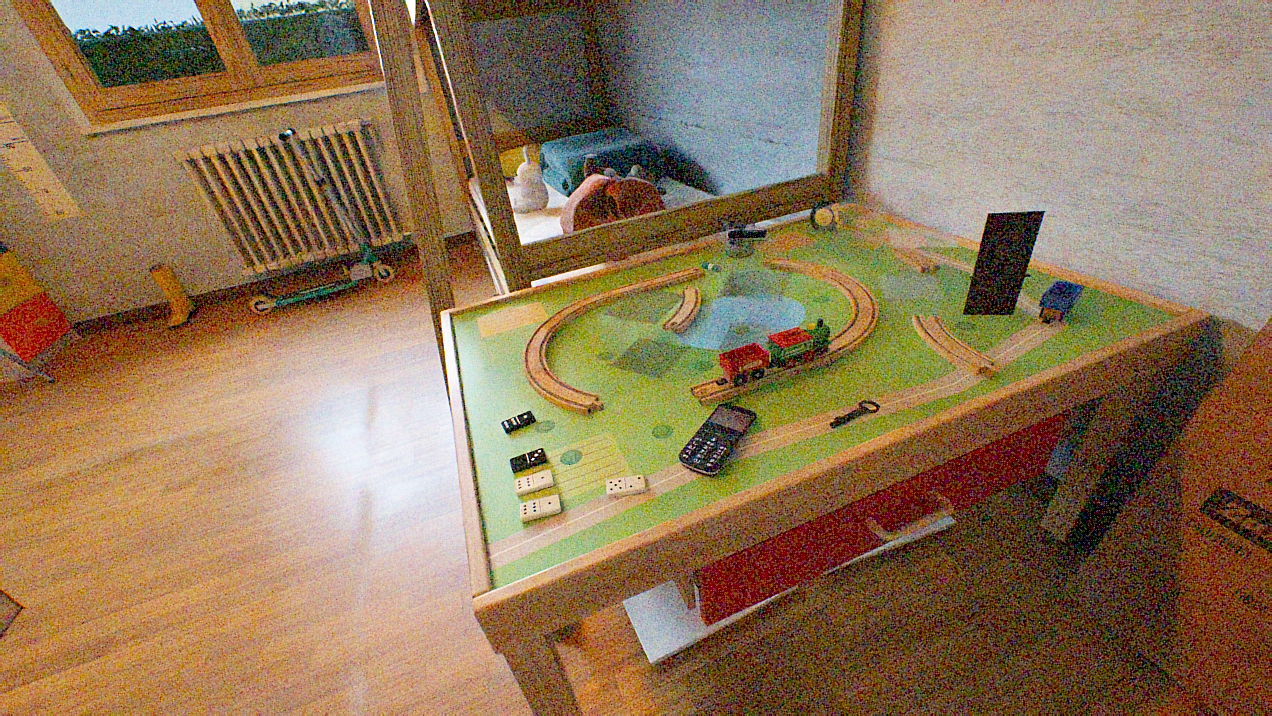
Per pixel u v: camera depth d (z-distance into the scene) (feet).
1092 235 2.848
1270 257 2.237
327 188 8.023
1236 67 2.167
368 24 8.107
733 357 2.458
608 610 3.328
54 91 7.261
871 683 2.779
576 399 2.501
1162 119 2.434
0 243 7.673
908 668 2.818
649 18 7.085
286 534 4.258
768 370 2.500
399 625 3.428
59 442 5.938
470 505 1.996
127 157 7.874
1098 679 2.661
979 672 2.757
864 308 2.884
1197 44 2.254
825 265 3.520
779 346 2.406
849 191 4.491
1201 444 2.397
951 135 3.451
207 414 6.043
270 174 8.380
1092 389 2.364
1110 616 2.811
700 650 3.041
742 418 2.225
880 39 3.746
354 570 3.858
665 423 2.322
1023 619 2.956
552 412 2.501
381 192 8.972
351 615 3.538
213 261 8.929
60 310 8.501
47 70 7.139
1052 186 2.964
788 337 2.442
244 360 7.141
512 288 3.853
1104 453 2.915
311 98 8.231
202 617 3.679
